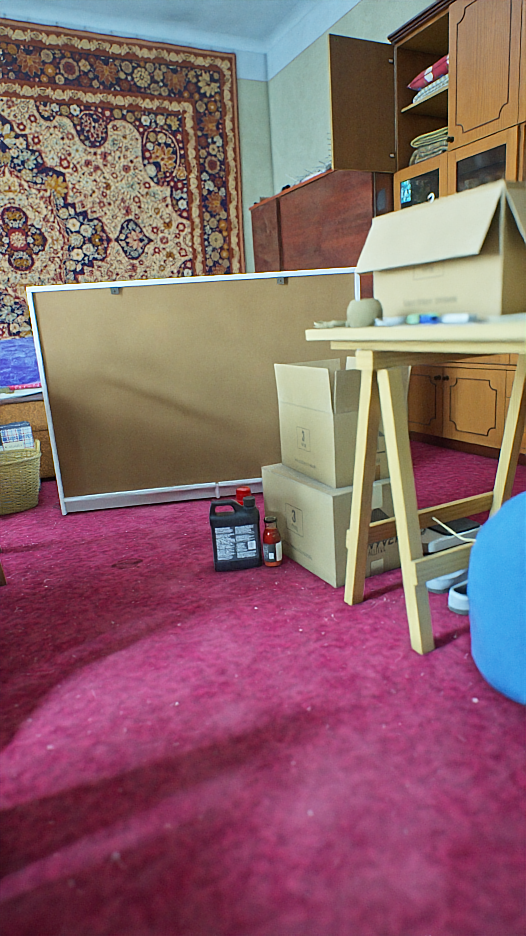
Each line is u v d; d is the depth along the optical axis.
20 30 4.201
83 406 2.461
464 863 0.831
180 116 4.815
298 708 1.186
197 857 0.870
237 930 0.761
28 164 4.373
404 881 0.811
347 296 2.505
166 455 2.558
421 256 1.218
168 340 2.445
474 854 0.844
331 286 2.486
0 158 4.286
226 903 0.798
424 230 1.236
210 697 1.241
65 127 4.449
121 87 4.575
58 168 4.481
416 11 3.484
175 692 1.266
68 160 4.500
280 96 4.971
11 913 0.805
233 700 1.226
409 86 3.143
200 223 5.059
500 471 1.722
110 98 4.552
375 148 3.165
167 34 4.664
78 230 4.621
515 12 2.445
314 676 1.288
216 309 2.443
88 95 4.477
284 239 4.165
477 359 2.944
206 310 2.438
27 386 3.445
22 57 4.235
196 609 1.629
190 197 4.972
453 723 1.113
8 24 4.164
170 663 1.376
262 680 1.287
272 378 2.543
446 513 1.687
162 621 1.576
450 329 1.013
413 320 1.239
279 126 5.065
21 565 2.030
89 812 0.965
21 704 1.261
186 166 4.911
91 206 4.631
